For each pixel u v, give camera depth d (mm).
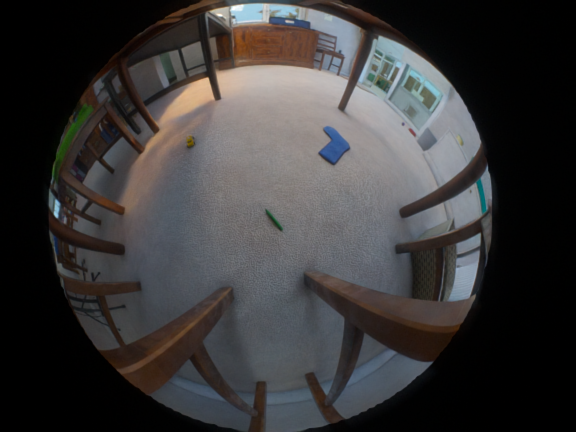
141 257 268
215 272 278
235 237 308
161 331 56
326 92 650
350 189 362
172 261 277
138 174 373
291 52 828
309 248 303
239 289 267
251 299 260
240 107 502
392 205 351
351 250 301
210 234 308
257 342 217
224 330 225
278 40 607
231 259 290
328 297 147
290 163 383
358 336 76
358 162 404
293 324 239
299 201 342
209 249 295
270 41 625
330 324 234
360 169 393
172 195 340
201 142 415
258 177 363
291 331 231
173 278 262
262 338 222
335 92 679
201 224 315
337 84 820
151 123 394
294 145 410
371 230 320
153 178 363
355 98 697
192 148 405
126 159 418
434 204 173
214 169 371
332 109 538
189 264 279
